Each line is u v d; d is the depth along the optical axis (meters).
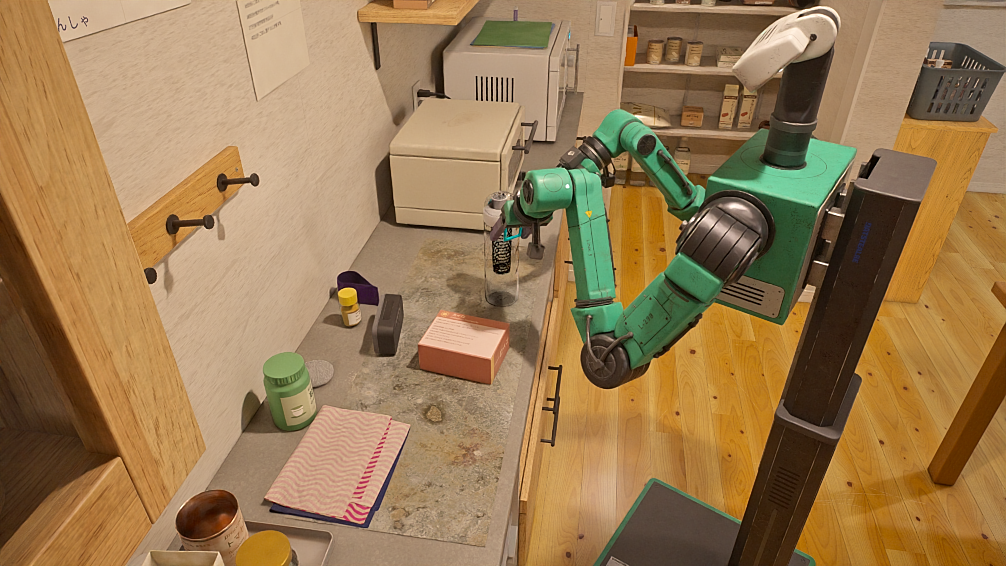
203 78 0.911
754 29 3.540
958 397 2.415
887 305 2.890
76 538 0.272
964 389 2.450
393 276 1.489
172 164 0.862
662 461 2.171
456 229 1.667
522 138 1.810
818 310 1.027
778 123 0.977
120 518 0.298
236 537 0.839
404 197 1.620
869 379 2.496
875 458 2.180
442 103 1.782
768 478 1.207
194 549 0.814
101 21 0.717
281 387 1.051
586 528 1.961
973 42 3.405
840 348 1.024
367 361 1.246
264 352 1.157
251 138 1.050
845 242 0.950
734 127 3.673
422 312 1.375
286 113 1.158
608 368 1.042
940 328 2.754
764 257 0.985
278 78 1.114
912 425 2.301
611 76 2.520
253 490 1.002
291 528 0.925
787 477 1.180
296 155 1.211
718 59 3.458
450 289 1.444
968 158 2.529
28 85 0.230
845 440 2.245
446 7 1.451
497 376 1.211
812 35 0.893
